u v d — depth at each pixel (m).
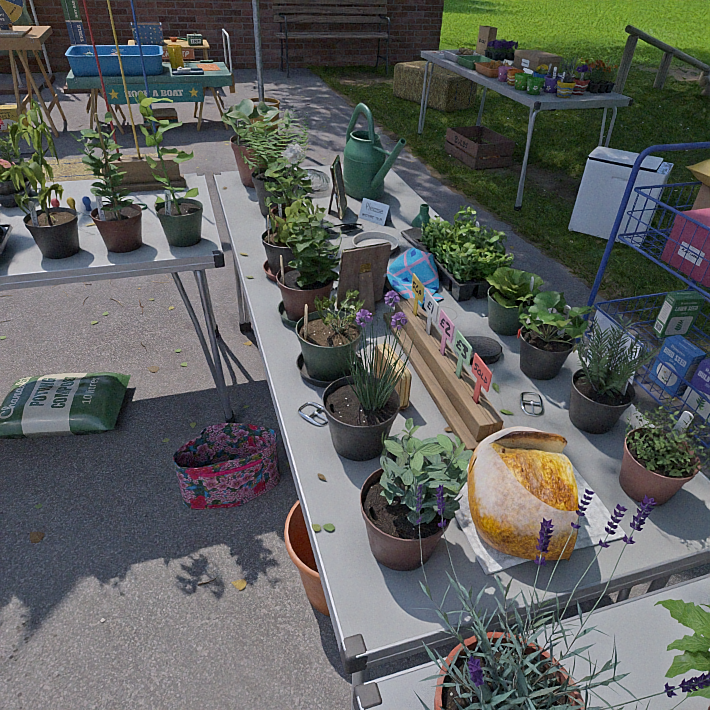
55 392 1.930
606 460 0.977
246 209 1.811
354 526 0.848
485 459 0.844
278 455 1.884
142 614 1.428
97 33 6.605
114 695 1.275
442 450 0.703
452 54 4.196
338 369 1.091
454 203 3.778
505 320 1.247
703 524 0.875
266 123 1.735
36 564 1.529
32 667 1.316
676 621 0.746
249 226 1.706
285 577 1.526
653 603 0.765
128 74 4.514
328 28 7.304
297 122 5.283
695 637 0.576
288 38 6.717
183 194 1.894
